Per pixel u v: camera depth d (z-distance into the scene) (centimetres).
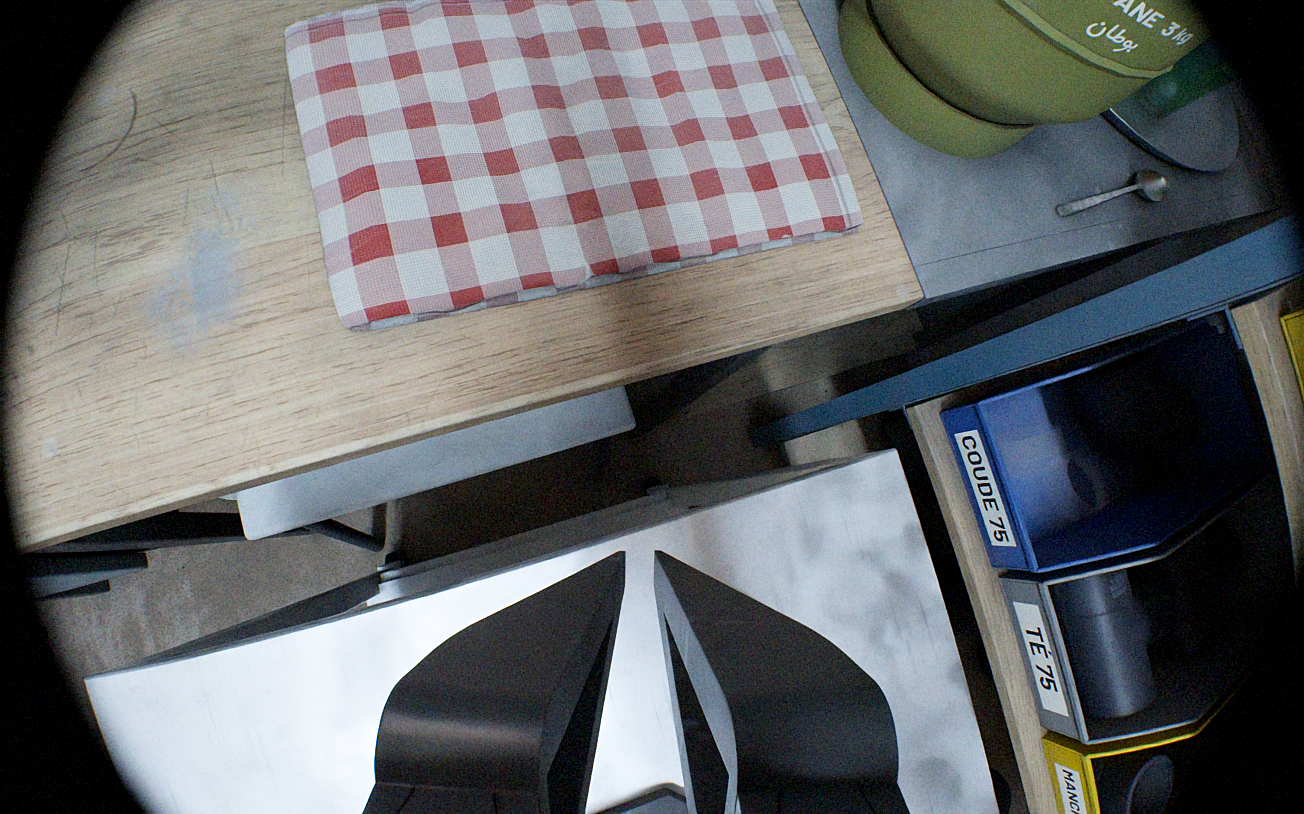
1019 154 38.8
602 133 31.0
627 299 30.5
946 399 65.1
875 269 34.2
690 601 10.1
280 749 24.8
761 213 32.4
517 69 30.6
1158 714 51.7
